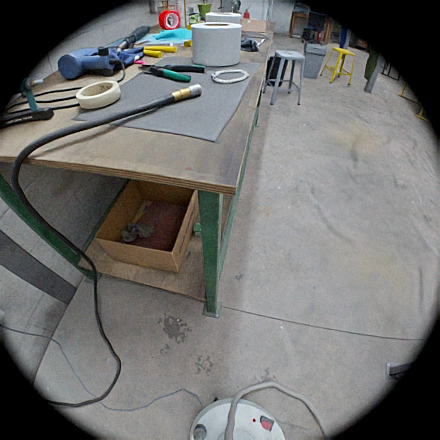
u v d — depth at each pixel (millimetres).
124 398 822
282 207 1456
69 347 932
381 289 1105
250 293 1107
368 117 2327
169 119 400
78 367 883
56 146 359
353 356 914
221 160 326
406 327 972
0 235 640
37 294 848
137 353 934
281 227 1357
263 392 845
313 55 2735
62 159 334
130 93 483
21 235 736
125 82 532
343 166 1735
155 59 666
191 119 399
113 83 455
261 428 624
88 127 354
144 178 322
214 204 378
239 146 348
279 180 1617
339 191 1555
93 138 369
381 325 991
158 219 1015
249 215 1414
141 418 779
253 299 1088
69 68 548
